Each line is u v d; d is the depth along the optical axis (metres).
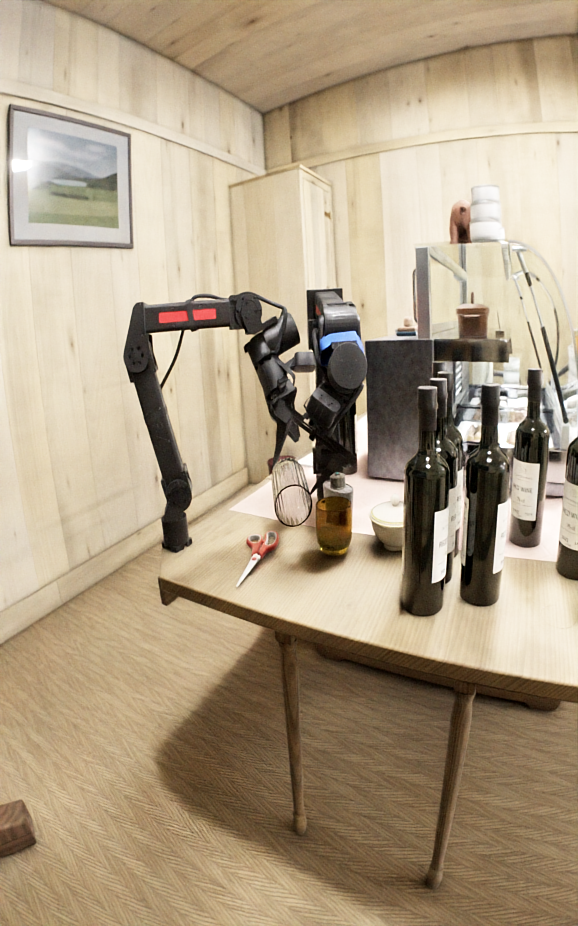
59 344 2.136
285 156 3.660
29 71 1.719
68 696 1.573
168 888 0.921
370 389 1.229
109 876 0.934
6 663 1.730
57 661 1.769
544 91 2.496
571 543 0.688
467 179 2.960
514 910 0.766
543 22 2.208
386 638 0.641
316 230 3.304
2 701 1.508
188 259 2.991
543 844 0.898
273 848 1.033
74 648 1.860
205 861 0.998
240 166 3.414
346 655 1.699
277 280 3.289
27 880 0.873
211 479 3.391
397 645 0.623
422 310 1.108
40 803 1.114
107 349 2.431
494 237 1.019
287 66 2.933
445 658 0.582
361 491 1.209
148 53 2.413
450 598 0.713
